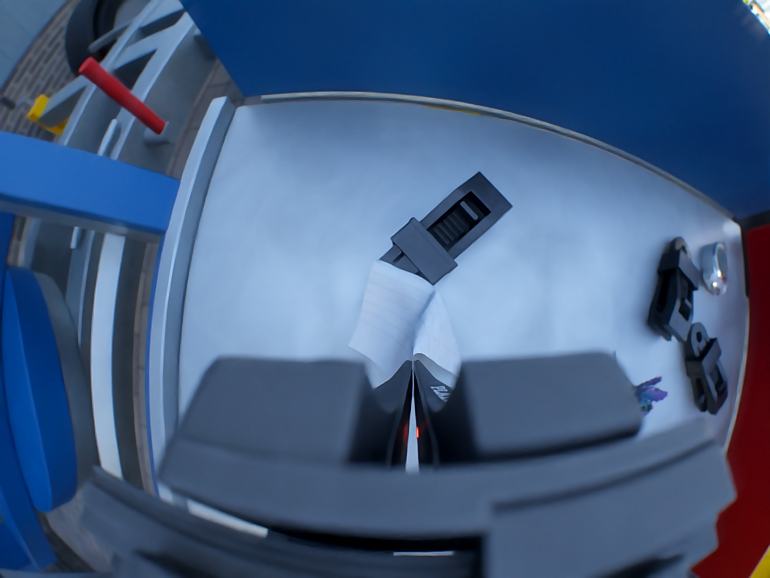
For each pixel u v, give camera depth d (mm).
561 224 214
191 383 218
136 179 176
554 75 156
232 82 801
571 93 167
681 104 116
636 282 207
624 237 210
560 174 217
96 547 701
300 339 216
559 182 216
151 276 762
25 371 156
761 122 63
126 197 172
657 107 135
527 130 220
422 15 131
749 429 148
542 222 215
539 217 215
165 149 372
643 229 210
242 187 227
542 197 216
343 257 219
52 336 212
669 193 210
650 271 207
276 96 229
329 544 51
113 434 234
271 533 52
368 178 222
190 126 795
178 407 220
